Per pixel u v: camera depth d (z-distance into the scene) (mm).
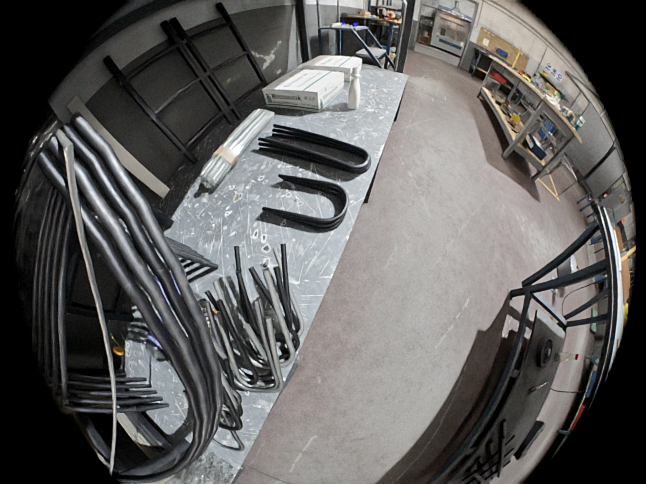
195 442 119
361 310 818
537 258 803
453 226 937
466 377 632
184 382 132
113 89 174
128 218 106
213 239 487
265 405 327
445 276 842
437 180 1057
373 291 846
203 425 145
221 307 264
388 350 742
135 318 403
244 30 476
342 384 699
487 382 589
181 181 592
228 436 281
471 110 1478
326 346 769
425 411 597
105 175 79
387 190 1039
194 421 132
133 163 392
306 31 772
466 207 978
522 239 869
